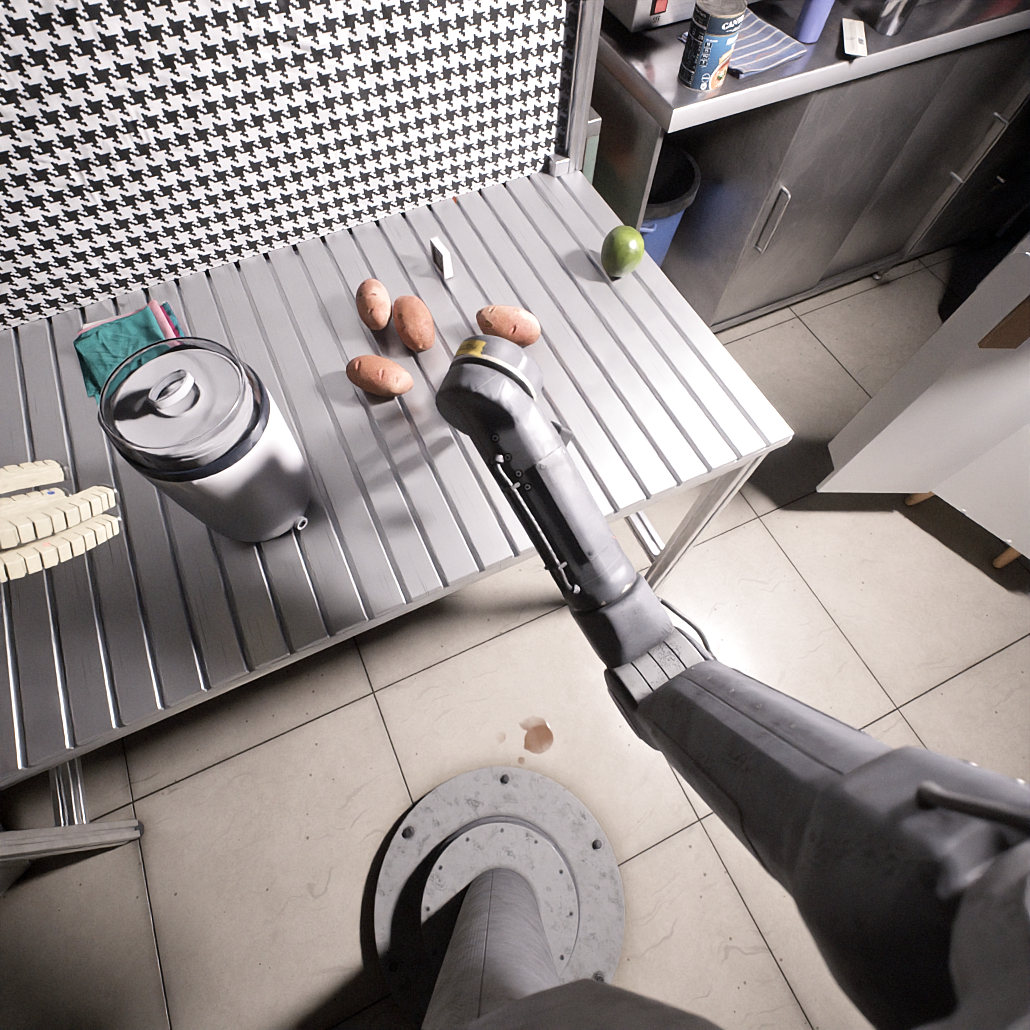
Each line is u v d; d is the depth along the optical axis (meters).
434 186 0.990
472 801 1.259
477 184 1.023
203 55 0.710
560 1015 0.260
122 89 0.704
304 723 1.372
